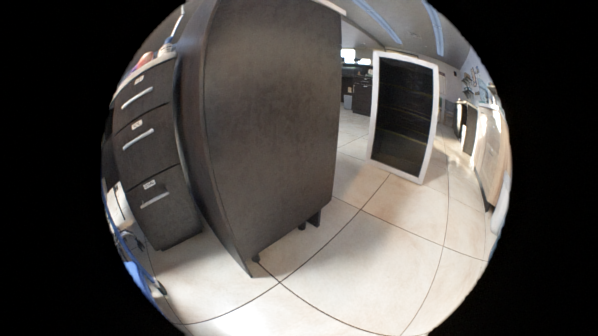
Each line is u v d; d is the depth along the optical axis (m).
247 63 0.282
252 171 0.393
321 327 0.327
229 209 0.372
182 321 0.164
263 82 0.330
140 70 0.174
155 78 0.266
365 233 0.707
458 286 0.251
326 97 0.500
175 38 1.602
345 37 4.127
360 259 0.585
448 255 0.475
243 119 0.330
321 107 0.499
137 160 0.308
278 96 0.374
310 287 0.483
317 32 0.369
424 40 2.261
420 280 0.422
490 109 0.498
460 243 0.502
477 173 1.096
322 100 0.491
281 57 0.333
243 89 0.302
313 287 0.483
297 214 0.590
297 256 0.608
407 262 0.528
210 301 0.355
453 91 3.398
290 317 0.366
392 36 3.025
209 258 0.537
